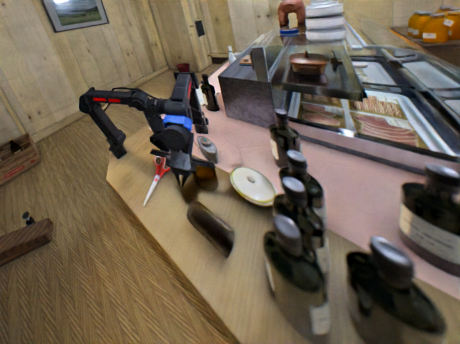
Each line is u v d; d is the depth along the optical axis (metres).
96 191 1.130
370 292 0.225
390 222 0.383
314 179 0.365
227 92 0.786
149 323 0.601
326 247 0.299
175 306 0.626
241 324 0.296
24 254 0.857
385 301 0.215
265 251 0.282
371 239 0.225
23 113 1.748
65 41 2.071
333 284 0.318
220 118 0.847
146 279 0.705
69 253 0.836
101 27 2.422
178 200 0.512
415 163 0.453
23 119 1.746
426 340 0.198
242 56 0.998
